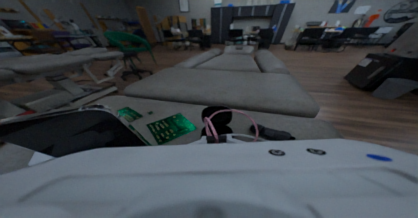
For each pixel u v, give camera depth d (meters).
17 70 0.848
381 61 1.388
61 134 0.093
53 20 4.268
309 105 0.327
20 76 0.911
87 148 0.114
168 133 0.233
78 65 1.184
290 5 4.885
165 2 6.050
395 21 4.849
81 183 0.051
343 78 1.961
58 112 0.082
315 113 0.324
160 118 0.277
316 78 1.975
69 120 0.087
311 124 0.257
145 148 0.084
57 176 0.054
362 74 1.576
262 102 0.347
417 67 1.253
